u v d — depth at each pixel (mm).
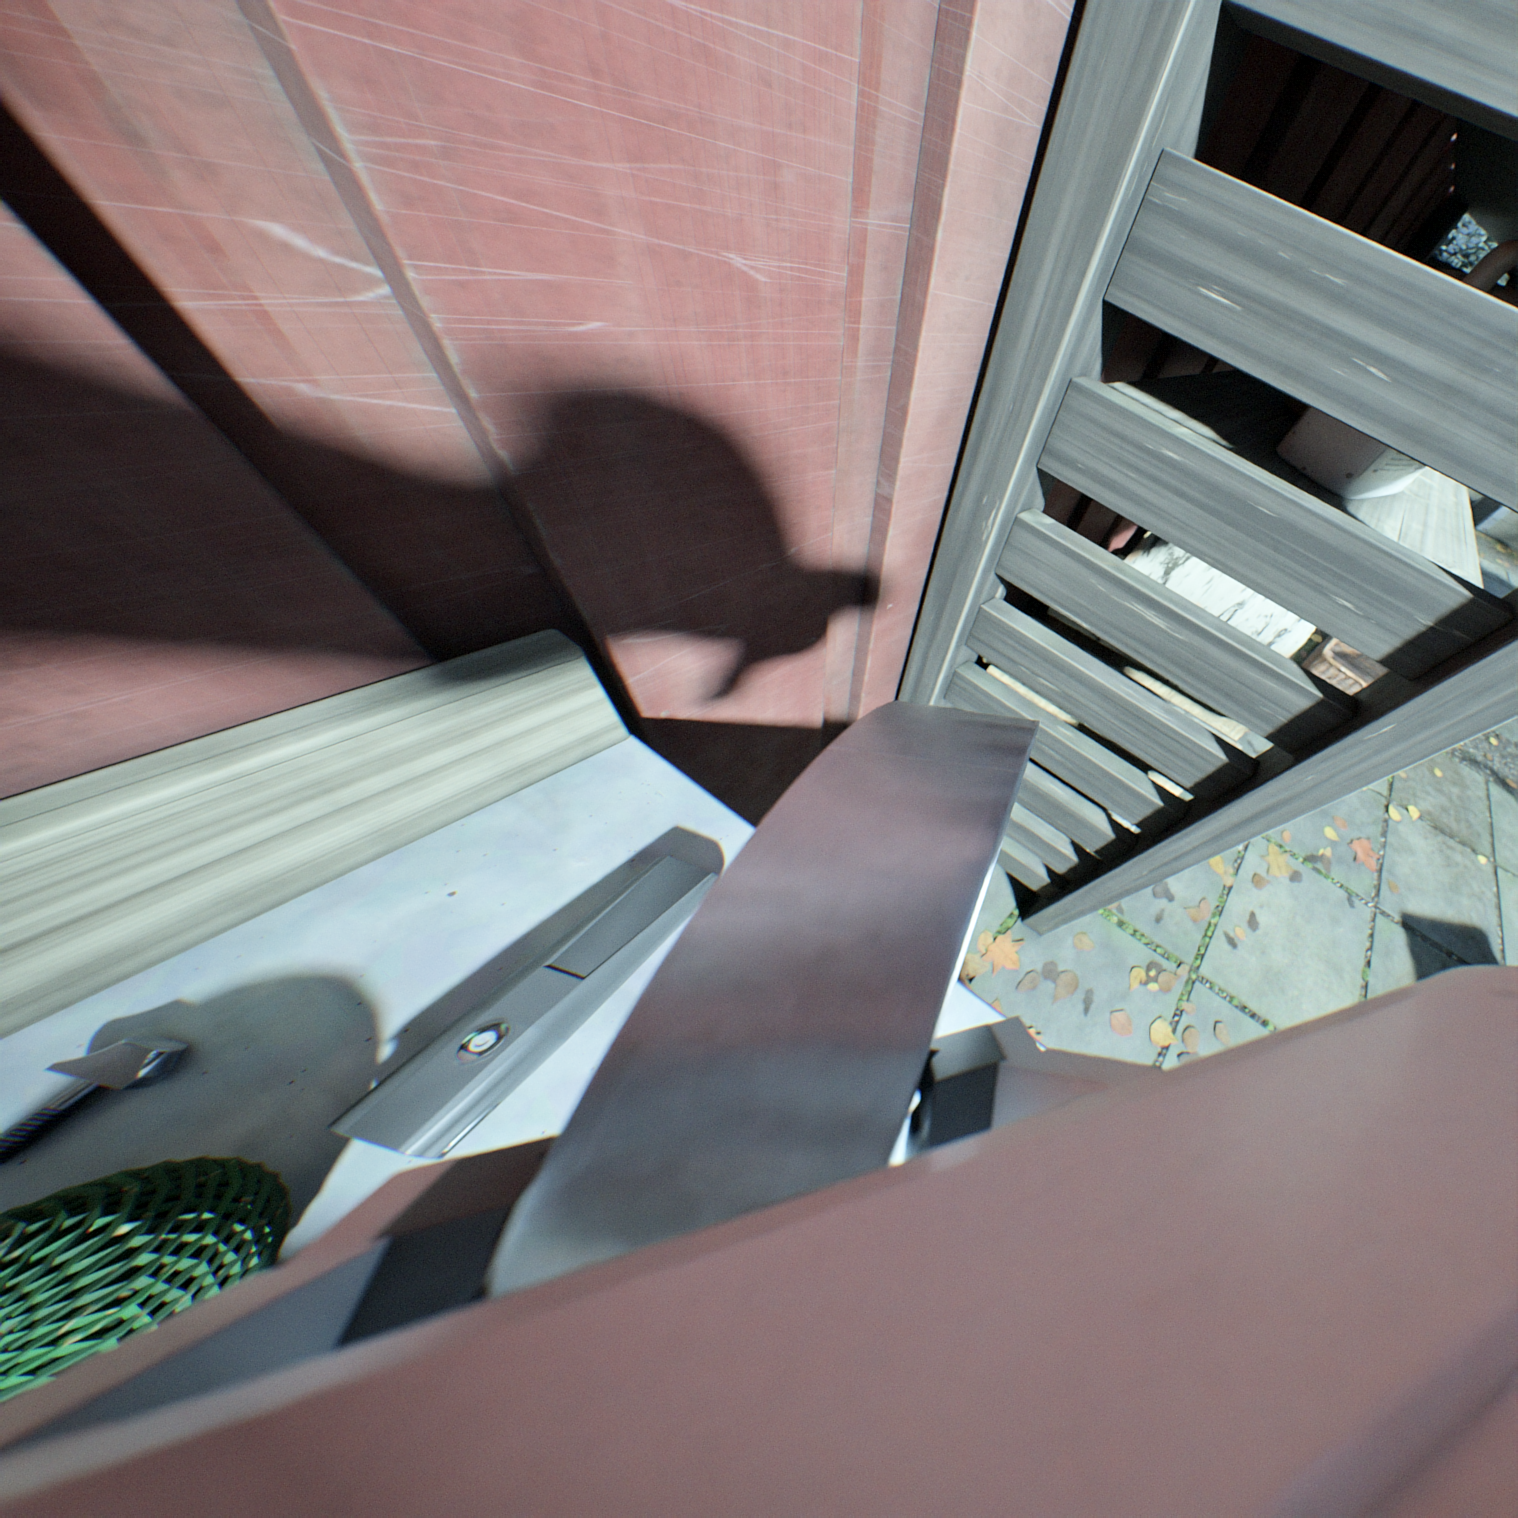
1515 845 1534
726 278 196
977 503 401
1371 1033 60
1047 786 653
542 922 231
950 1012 259
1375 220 836
